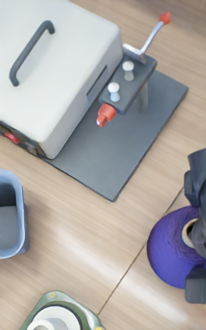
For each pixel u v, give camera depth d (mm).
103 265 841
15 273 872
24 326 834
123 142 850
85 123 869
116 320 823
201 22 865
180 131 846
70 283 848
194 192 580
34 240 873
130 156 844
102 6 910
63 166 866
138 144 844
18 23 810
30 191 887
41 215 877
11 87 796
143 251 830
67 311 747
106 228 849
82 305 820
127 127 852
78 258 852
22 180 894
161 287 815
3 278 875
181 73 860
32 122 779
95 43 776
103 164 852
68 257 856
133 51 628
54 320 695
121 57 855
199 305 798
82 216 861
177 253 657
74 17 790
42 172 888
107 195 843
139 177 849
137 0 897
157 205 836
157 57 873
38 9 806
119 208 849
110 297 831
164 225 682
